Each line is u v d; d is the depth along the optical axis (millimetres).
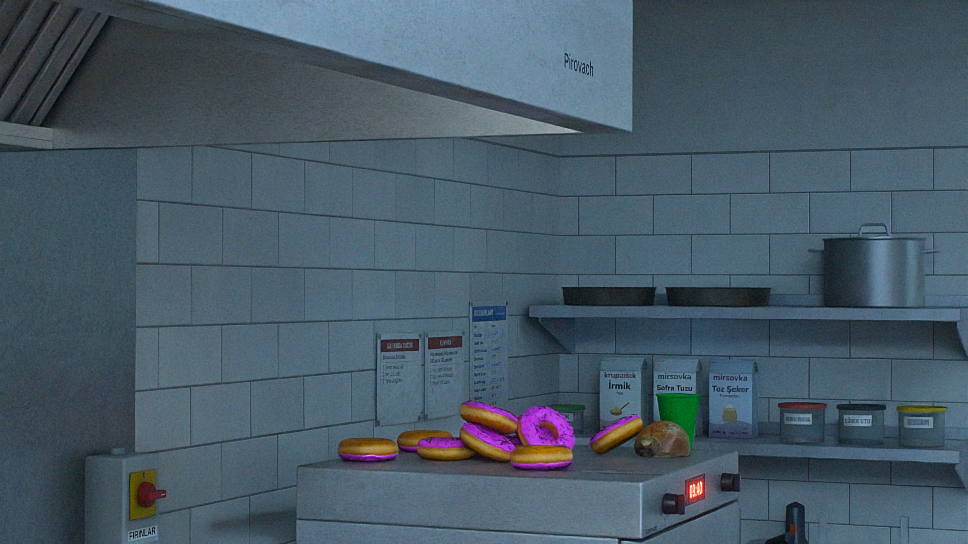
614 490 2829
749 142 4550
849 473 4441
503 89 1812
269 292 3300
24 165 2625
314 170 3464
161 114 2445
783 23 4520
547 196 4652
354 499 3000
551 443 3134
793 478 4493
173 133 2437
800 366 4491
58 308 2702
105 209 2816
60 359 2707
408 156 3861
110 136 2476
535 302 4570
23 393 2623
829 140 4473
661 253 4631
